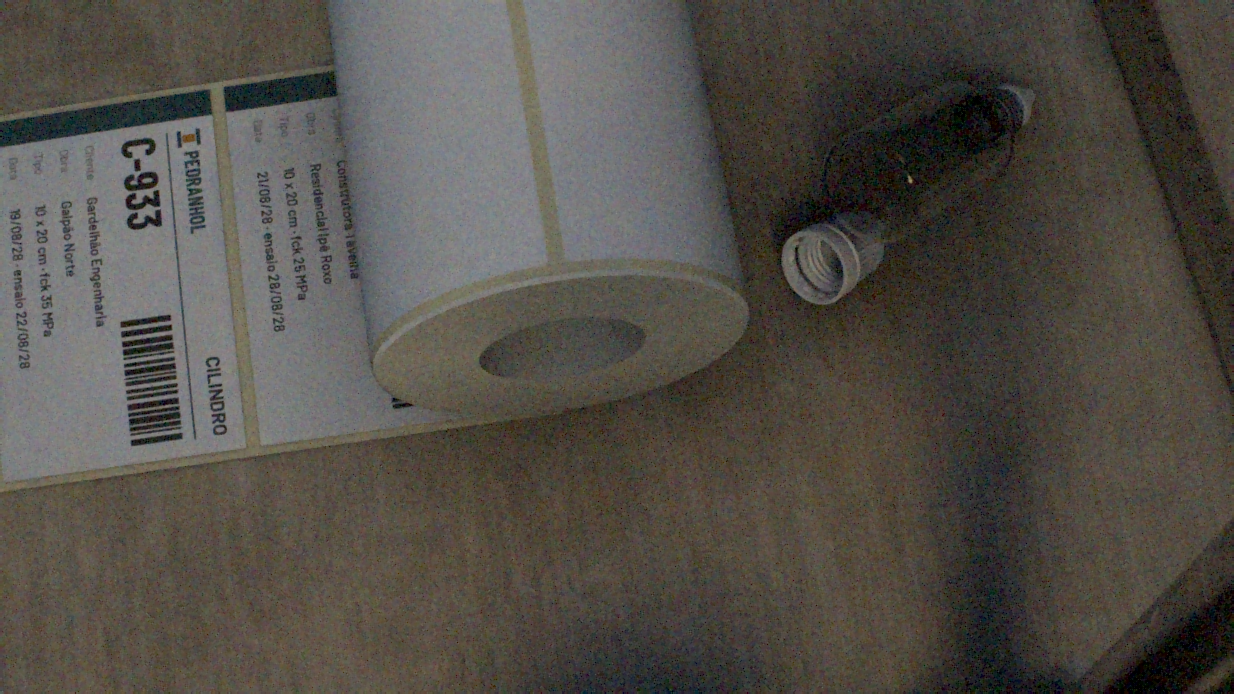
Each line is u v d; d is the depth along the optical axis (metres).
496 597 0.599
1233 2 0.666
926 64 0.657
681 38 0.577
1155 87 0.651
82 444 0.611
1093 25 0.662
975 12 0.663
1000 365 0.624
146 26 0.659
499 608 0.598
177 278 0.629
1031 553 0.605
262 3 0.662
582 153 0.540
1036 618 0.598
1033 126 0.650
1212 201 0.638
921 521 0.608
